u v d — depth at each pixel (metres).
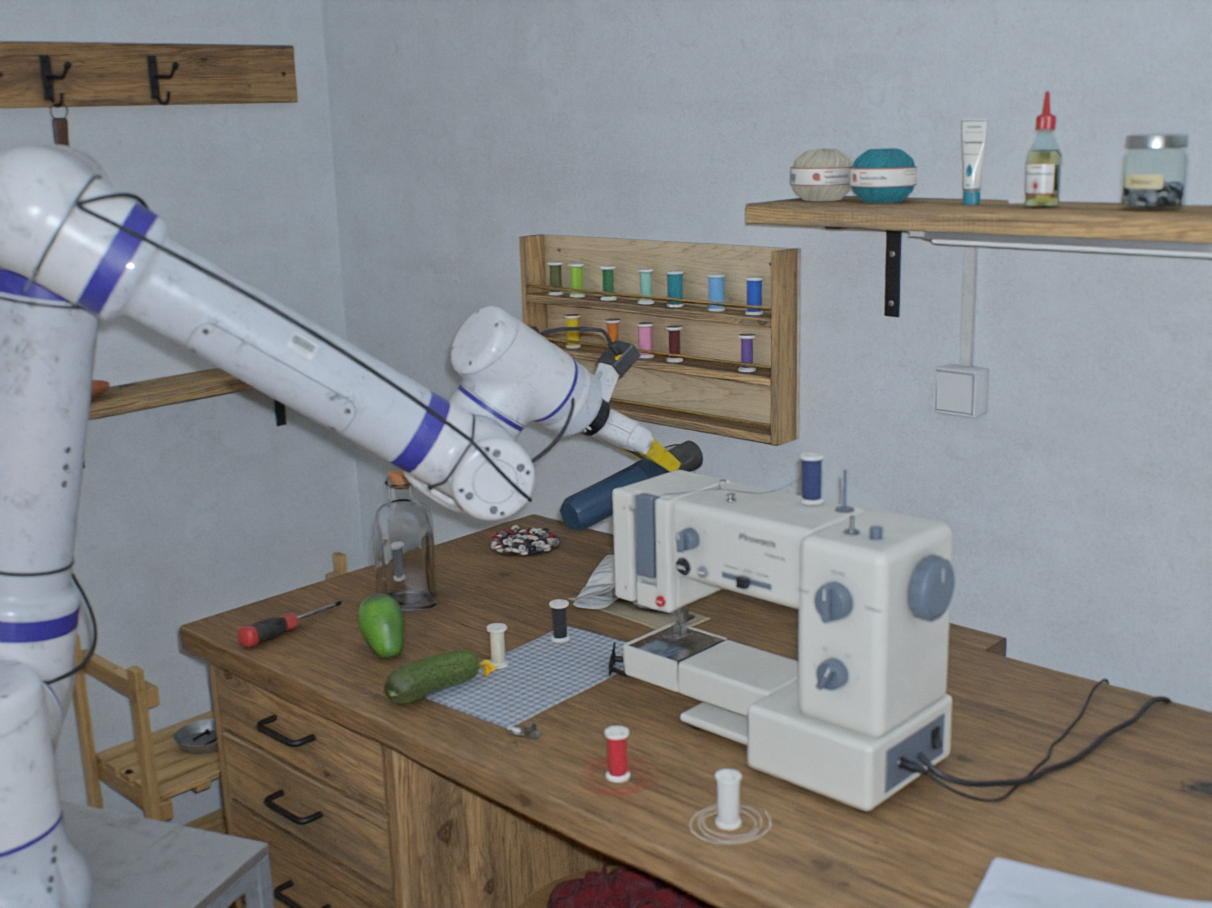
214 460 2.674
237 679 1.990
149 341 2.534
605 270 2.239
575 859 2.040
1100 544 1.771
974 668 1.788
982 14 1.738
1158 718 1.627
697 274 2.144
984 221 1.590
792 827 1.406
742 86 2.023
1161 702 1.670
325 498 2.886
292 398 1.489
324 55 2.717
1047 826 1.392
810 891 1.290
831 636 1.420
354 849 1.853
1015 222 1.564
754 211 1.820
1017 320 1.790
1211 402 1.635
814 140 1.954
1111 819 1.402
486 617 2.024
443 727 1.662
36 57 2.275
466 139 2.474
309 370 1.473
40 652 1.595
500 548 2.324
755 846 1.372
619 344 1.822
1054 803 1.437
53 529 1.581
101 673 2.429
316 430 2.842
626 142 2.205
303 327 1.428
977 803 1.443
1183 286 1.630
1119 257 1.678
